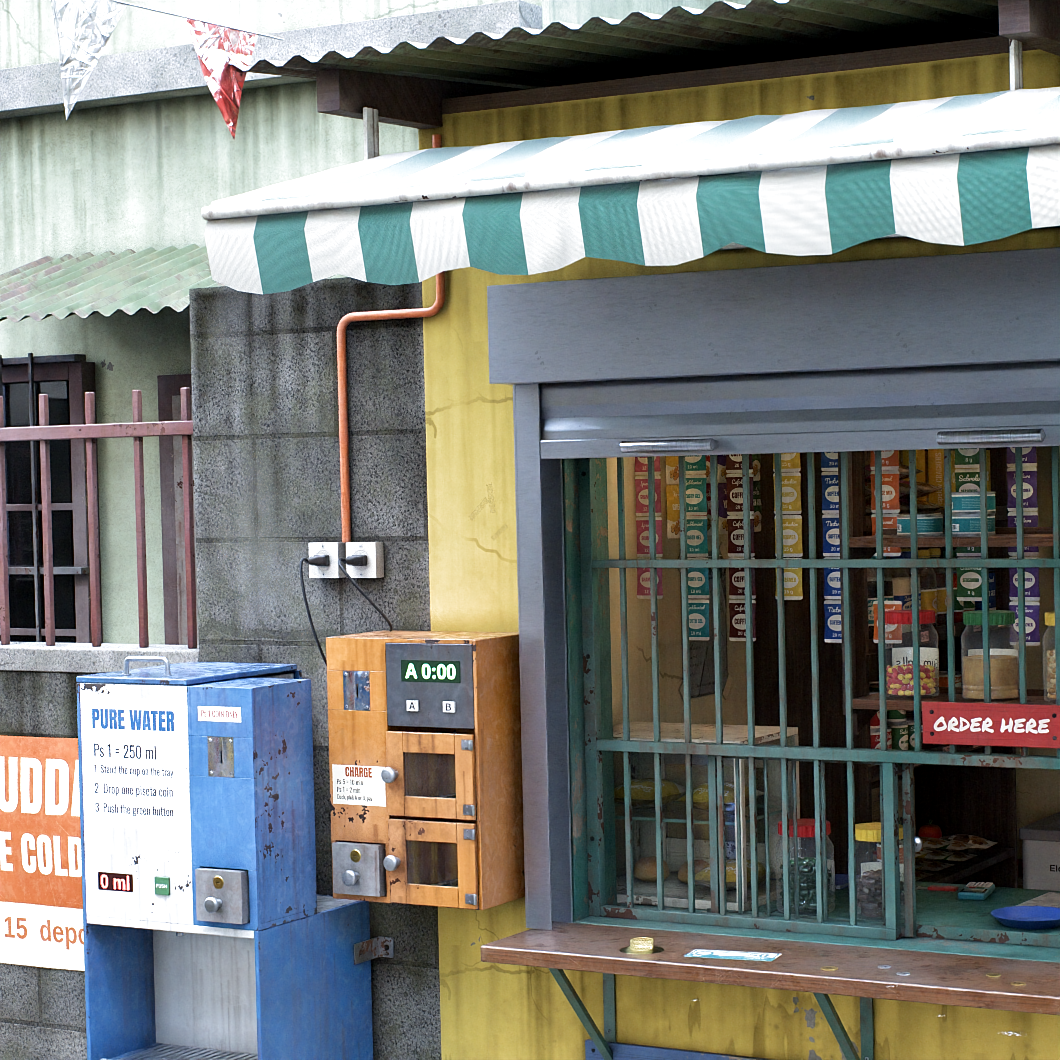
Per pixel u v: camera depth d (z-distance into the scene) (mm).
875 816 6155
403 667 4653
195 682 4686
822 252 3562
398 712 4663
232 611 5100
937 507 6088
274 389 5027
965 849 6389
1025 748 4335
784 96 4440
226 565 5103
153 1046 4952
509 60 4678
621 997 4672
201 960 4919
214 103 6939
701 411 4467
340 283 4937
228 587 5103
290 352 5004
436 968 4879
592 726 4761
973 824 6552
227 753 4619
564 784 4709
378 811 4694
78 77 4363
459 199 3844
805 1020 4483
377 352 4898
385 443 4896
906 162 3475
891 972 4186
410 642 4644
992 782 6521
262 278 4046
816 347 4240
